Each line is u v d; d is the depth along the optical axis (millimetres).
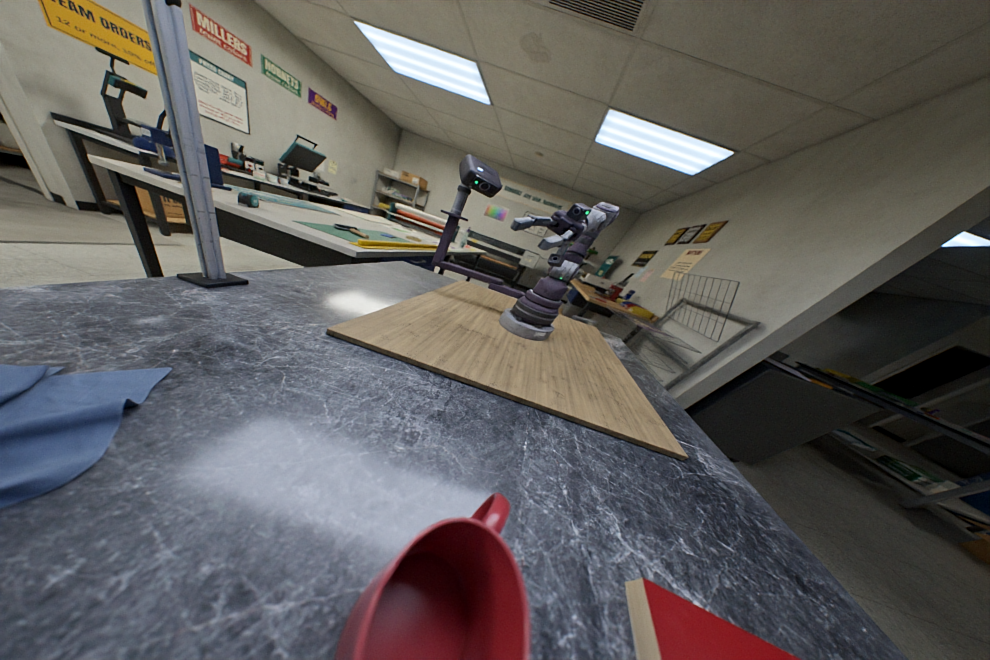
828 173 1308
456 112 2826
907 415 2016
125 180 910
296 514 170
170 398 214
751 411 1365
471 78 2061
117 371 219
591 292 2530
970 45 858
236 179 2621
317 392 270
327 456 212
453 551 164
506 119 2572
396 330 430
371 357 358
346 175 3770
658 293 2194
